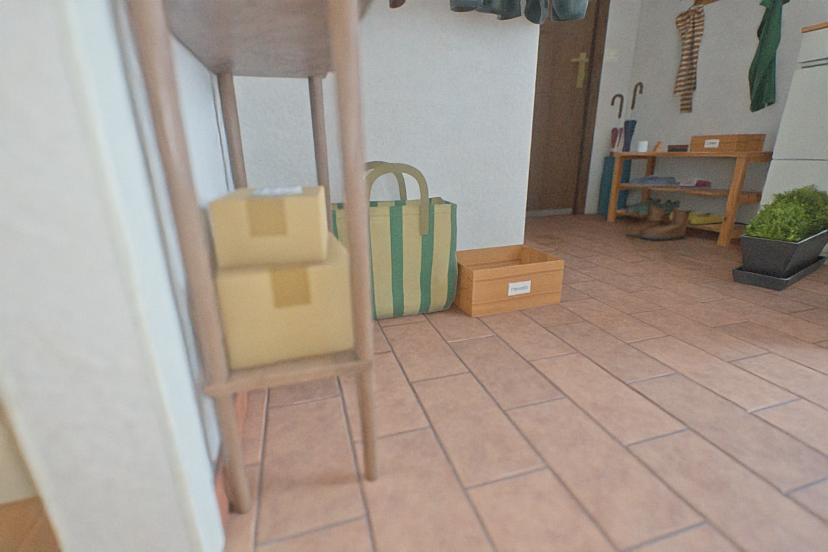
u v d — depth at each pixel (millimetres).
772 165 1796
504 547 507
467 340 1056
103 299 335
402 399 810
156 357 362
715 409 765
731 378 866
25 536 531
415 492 590
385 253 1119
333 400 810
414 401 803
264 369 522
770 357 949
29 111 285
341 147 456
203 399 534
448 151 1323
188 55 660
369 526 540
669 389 830
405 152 1282
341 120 445
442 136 1302
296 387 857
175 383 401
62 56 281
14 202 298
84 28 290
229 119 854
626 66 2769
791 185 1736
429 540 517
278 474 627
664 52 2536
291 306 521
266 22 510
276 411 778
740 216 2201
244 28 533
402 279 1162
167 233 459
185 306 498
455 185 1365
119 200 319
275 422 747
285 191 581
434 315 1218
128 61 397
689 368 907
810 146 1658
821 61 1610
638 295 1357
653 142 2679
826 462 634
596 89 2738
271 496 587
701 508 556
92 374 350
